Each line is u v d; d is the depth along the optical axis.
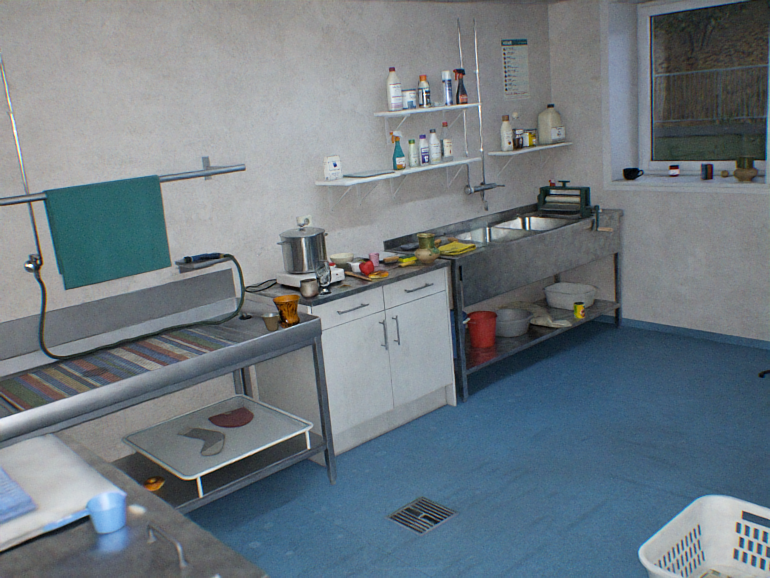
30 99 3.332
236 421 3.776
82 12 3.436
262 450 3.681
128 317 3.734
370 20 4.552
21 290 3.398
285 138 4.244
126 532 1.199
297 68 4.244
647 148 5.695
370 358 4.076
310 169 4.383
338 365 3.931
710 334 5.293
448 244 4.690
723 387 4.495
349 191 4.595
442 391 4.592
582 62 5.557
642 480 3.539
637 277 5.618
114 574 1.089
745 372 4.687
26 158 3.349
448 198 5.183
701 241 5.194
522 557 3.040
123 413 3.789
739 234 4.992
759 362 4.826
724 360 4.913
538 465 3.770
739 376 4.635
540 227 5.529
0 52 3.207
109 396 2.911
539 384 4.799
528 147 5.473
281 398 4.138
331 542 3.268
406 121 4.841
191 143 3.867
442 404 4.603
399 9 4.695
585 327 5.839
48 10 3.339
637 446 3.871
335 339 3.897
